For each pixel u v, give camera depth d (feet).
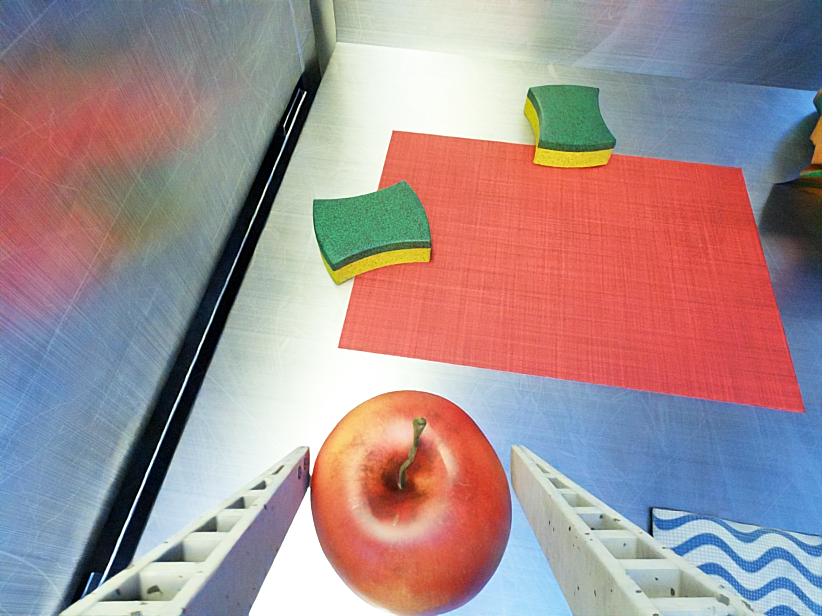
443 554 0.444
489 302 1.312
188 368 1.250
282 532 0.423
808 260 1.405
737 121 1.706
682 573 0.277
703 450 1.125
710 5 1.631
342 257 1.266
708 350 1.250
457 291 1.328
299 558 1.000
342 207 1.351
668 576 0.279
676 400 1.185
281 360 1.222
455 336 1.259
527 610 0.961
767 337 1.272
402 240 1.297
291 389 1.184
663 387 1.197
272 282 1.338
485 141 1.628
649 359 1.235
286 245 1.402
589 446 1.126
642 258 1.394
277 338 1.252
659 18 1.686
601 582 0.285
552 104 1.591
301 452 0.515
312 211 1.468
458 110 1.711
